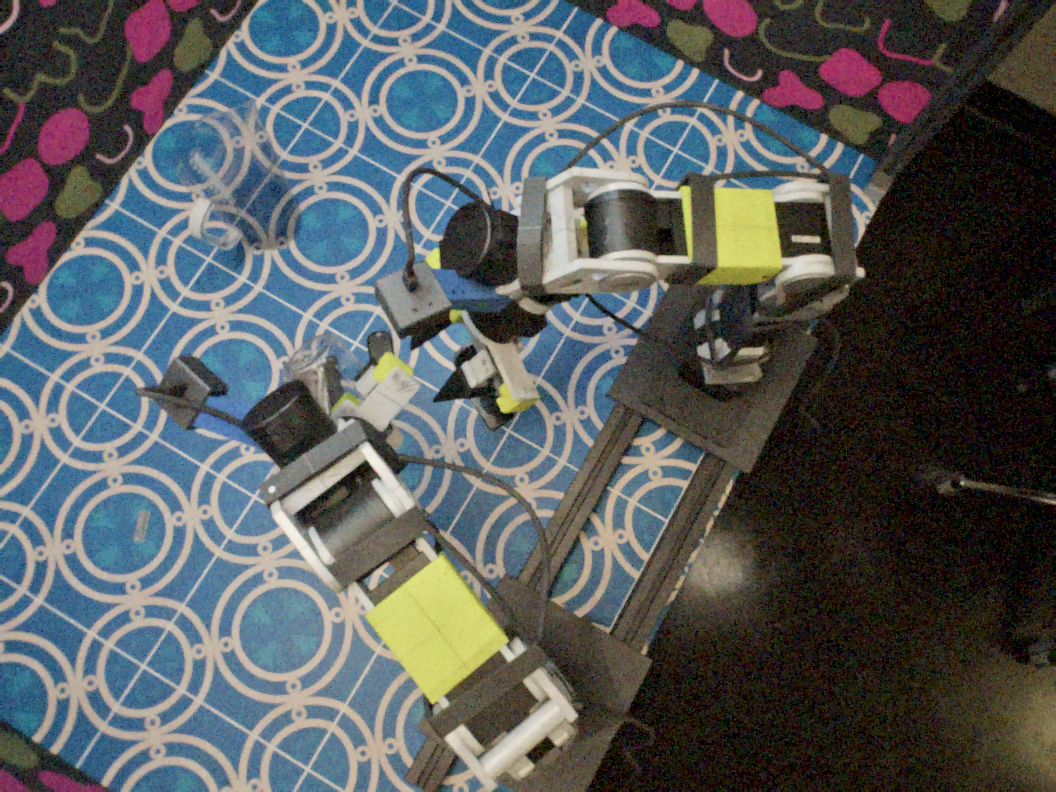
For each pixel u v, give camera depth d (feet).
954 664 5.902
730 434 3.337
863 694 5.835
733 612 5.937
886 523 6.118
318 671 3.252
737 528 6.076
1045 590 6.042
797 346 3.463
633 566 3.383
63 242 3.574
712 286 3.512
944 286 6.566
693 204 2.021
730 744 5.732
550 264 2.001
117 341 3.533
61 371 3.496
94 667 3.230
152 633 3.266
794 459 6.208
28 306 3.556
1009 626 5.975
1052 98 6.453
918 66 3.234
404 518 1.807
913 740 5.775
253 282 3.613
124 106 3.489
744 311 2.612
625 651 3.160
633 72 3.910
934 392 6.362
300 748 3.186
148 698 3.210
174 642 3.261
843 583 6.008
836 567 6.033
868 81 3.436
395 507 1.819
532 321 2.240
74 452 3.419
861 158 3.844
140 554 3.334
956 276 6.589
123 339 3.536
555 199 2.015
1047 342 6.485
